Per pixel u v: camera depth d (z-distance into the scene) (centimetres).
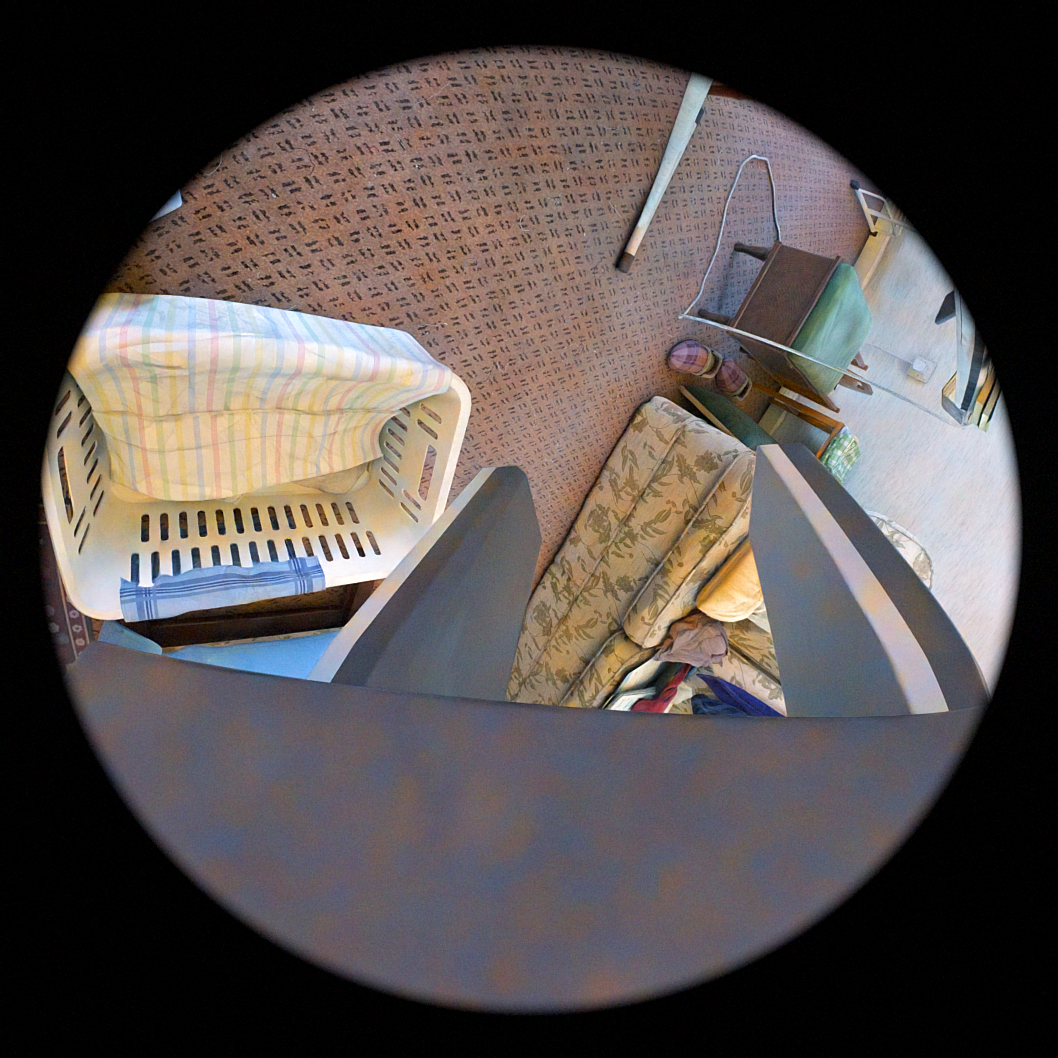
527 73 59.6
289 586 68.8
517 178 71.7
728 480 108.9
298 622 102.2
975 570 131.0
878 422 155.9
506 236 77.7
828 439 144.0
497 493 7.2
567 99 66.1
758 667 156.1
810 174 110.2
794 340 100.8
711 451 114.1
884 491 154.9
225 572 64.3
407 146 59.3
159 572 63.8
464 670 5.3
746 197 103.5
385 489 97.9
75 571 47.6
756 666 156.1
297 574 71.0
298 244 60.0
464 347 87.6
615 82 67.4
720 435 115.3
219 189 48.9
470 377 92.8
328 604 109.0
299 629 108.2
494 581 6.4
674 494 122.0
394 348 61.5
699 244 105.3
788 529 5.6
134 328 37.4
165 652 69.6
